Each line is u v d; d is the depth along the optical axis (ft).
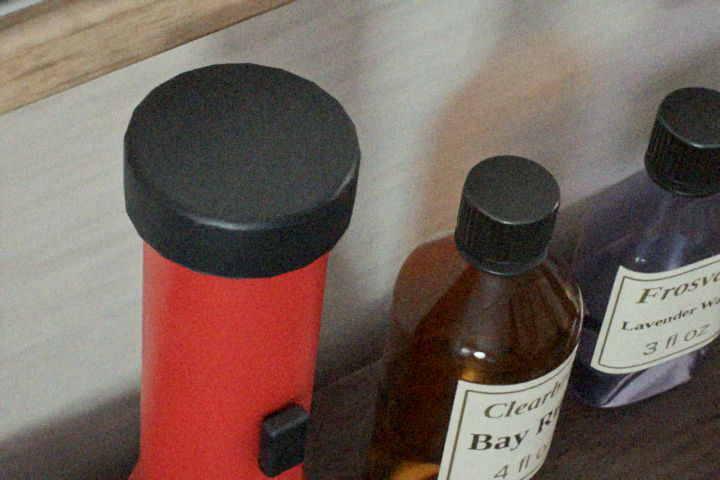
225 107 1.395
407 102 1.882
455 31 1.850
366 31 1.764
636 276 1.822
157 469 1.605
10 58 1.392
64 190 1.657
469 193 1.602
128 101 1.629
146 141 1.367
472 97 1.946
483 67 1.921
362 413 1.958
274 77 1.423
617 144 2.193
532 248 1.617
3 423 1.835
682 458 1.956
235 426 1.521
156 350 1.493
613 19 2.008
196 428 1.527
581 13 1.963
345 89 1.805
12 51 1.389
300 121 1.393
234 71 1.424
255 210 1.331
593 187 2.228
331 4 1.707
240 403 1.500
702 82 2.216
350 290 2.055
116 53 1.457
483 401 1.688
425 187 2.007
